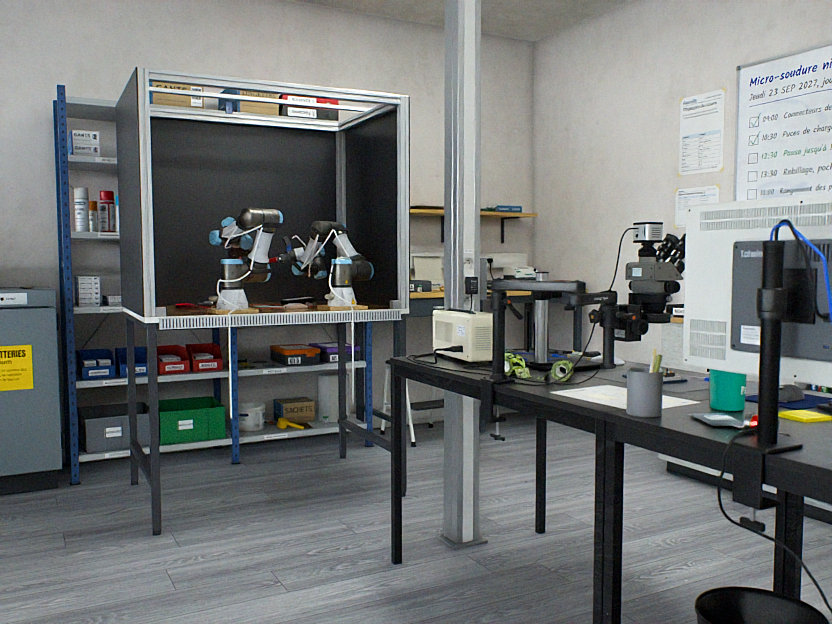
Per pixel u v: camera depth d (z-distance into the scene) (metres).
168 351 4.112
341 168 4.044
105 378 3.756
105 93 4.052
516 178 5.339
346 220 4.061
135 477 3.661
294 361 4.207
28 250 3.928
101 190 4.074
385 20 4.789
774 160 3.682
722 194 3.973
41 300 3.492
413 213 4.794
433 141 5.008
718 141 3.981
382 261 3.660
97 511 3.279
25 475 3.544
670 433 1.531
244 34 4.379
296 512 3.262
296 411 4.397
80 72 3.988
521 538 2.953
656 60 4.341
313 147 3.999
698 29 4.071
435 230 5.058
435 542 2.912
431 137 4.999
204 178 3.757
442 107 5.023
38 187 3.931
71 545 2.887
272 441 4.546
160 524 2.994
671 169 4.272
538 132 5.328
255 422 4.198
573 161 5.010
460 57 2.739
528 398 1.952
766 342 1.360
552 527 3.074
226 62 4.341
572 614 2.318
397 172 3.382
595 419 1.731
